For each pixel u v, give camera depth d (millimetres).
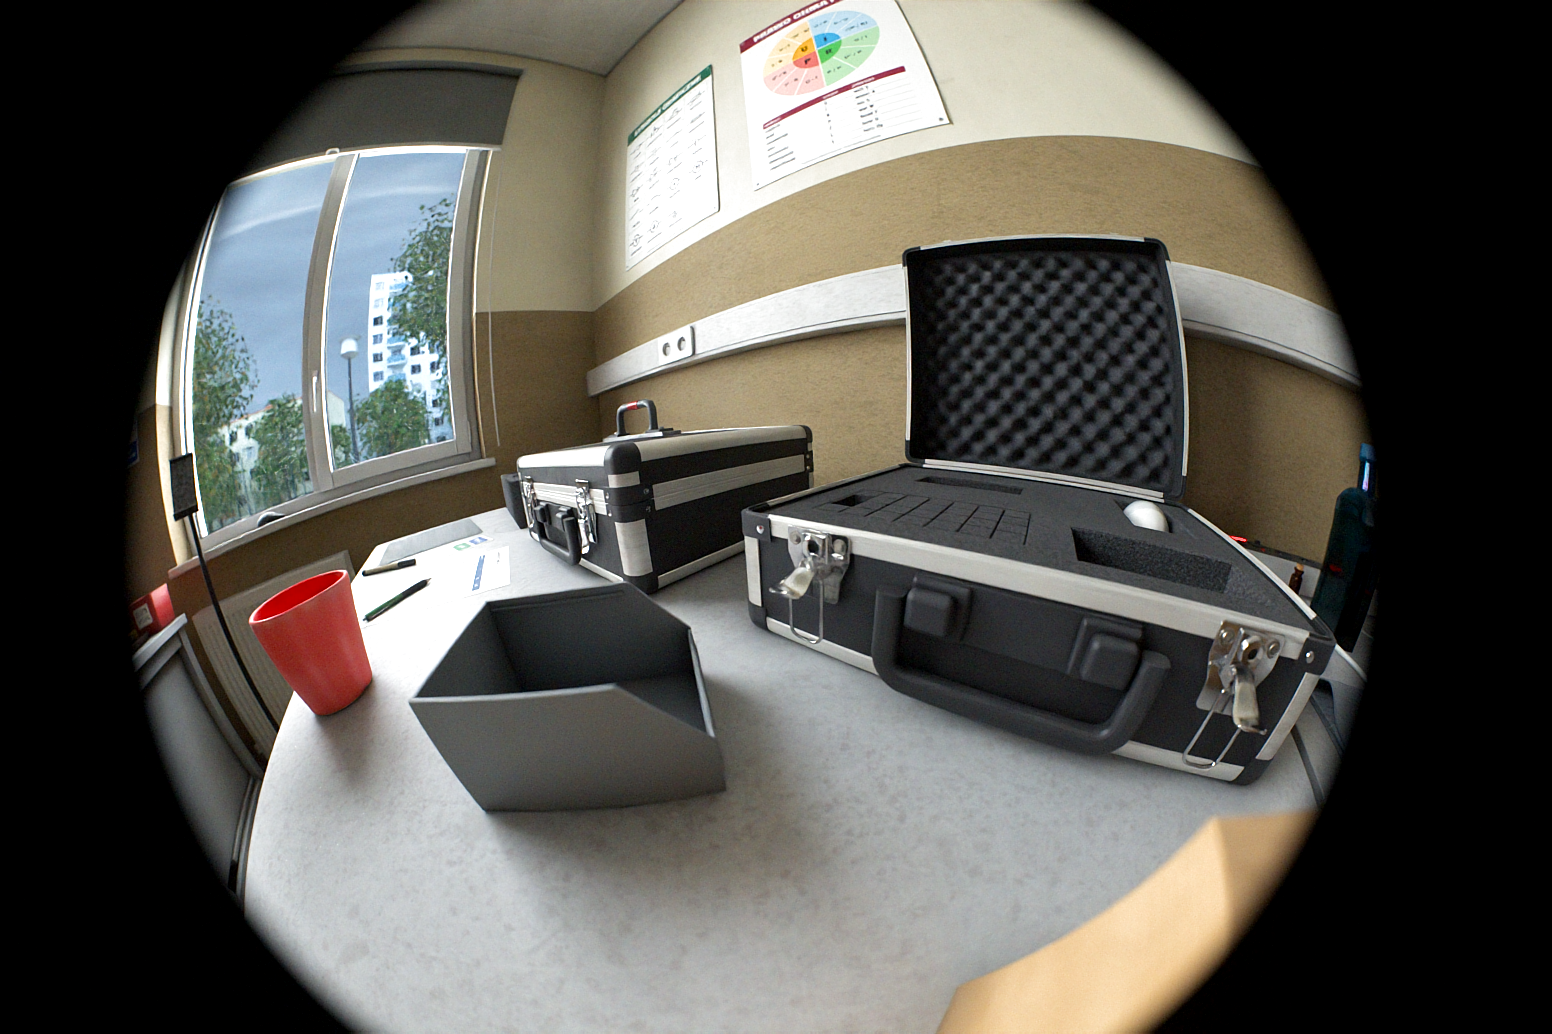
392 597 341
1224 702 60
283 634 110
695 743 135
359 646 185
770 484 473
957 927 70
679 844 121
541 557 495
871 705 197
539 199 926
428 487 952
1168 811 66
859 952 71
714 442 386
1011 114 245
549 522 465
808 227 616
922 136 376
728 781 155
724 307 838
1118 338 264
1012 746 145
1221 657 64
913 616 169
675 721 129
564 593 199
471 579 421
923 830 116
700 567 401
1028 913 64
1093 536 184
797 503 294
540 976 54
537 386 1192
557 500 430
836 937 78
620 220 1014
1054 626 128
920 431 491
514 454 1183
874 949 71
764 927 85
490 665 174
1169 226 170
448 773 137
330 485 709
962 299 399
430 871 79
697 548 393
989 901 75
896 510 258
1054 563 145
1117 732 97
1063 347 321
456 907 68
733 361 873
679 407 1063
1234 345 164
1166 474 253
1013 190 334
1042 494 291
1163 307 200
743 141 608
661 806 140
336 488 740
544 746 118
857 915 85
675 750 133
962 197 399
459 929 59
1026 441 384
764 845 120
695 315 912
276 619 105
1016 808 111
